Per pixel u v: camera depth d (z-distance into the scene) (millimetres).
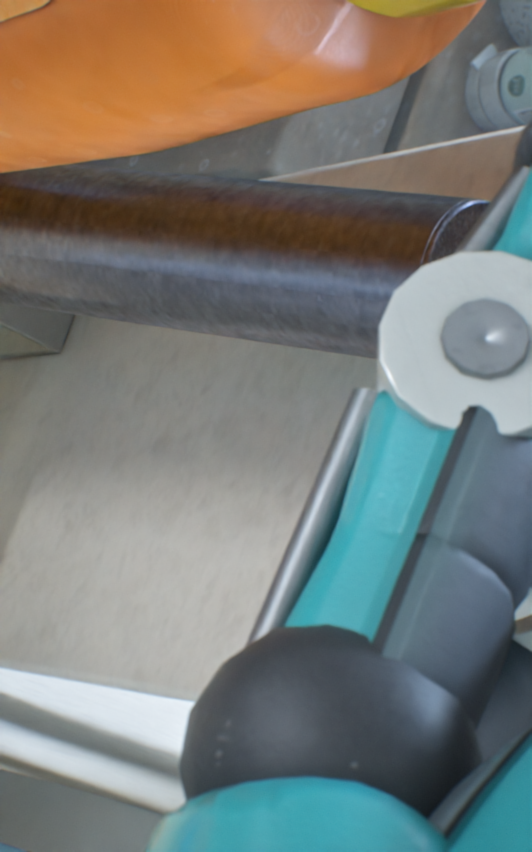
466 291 110
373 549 105
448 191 342
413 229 299
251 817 95
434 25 222
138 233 331
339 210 309
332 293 306
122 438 396
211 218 322
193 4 213
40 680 396
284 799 95
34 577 402
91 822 497
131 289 334
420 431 108
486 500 105
